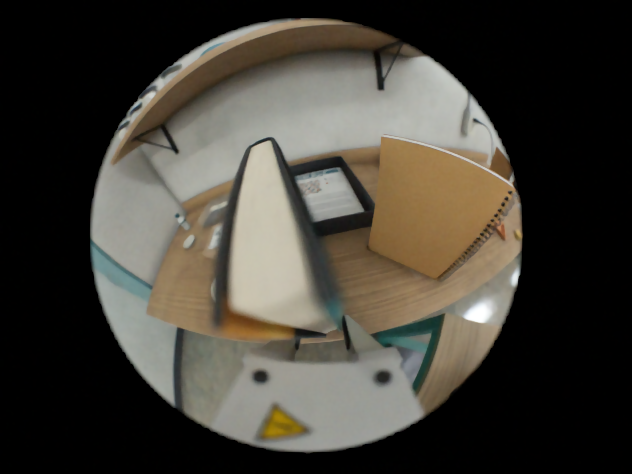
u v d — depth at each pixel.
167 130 0.310
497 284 0.570
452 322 0.197
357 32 0.095
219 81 0.238
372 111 0.364
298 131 0.427
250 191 0.064
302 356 0.821
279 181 0.063
